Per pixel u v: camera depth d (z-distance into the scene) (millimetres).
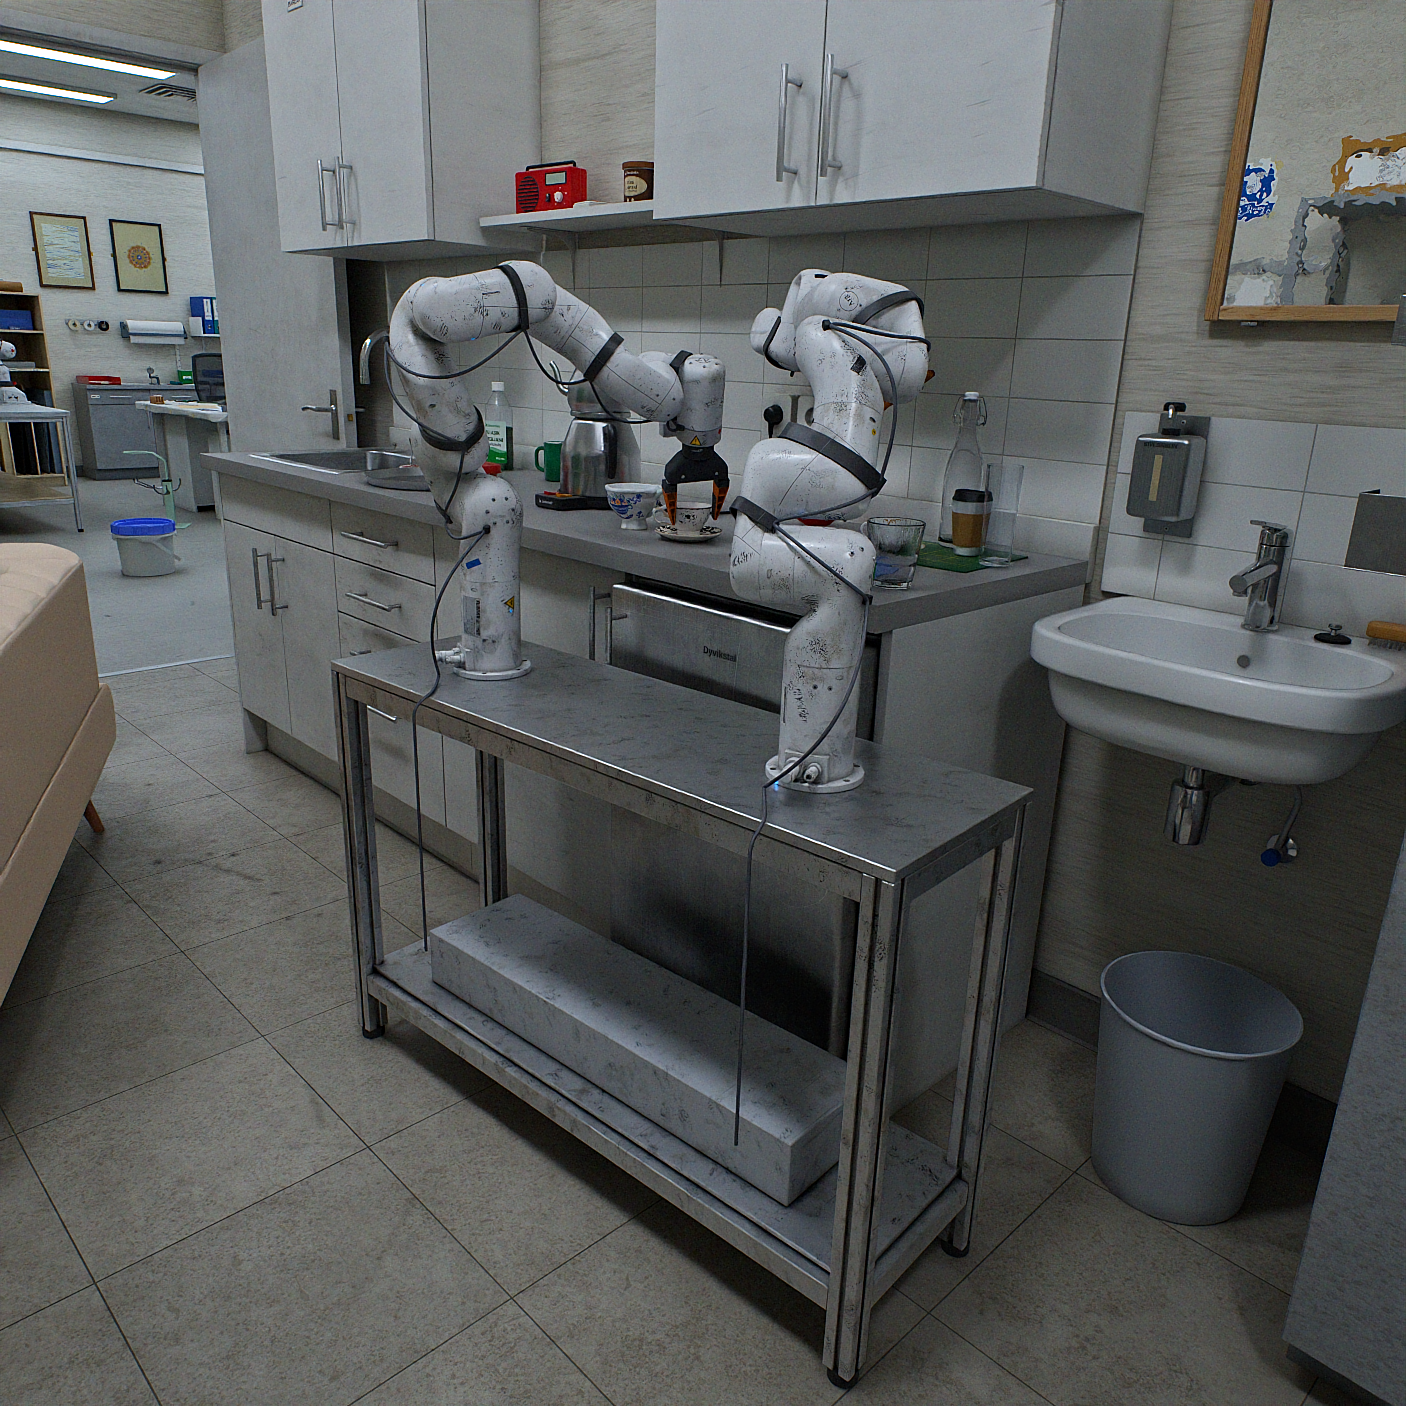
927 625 1586
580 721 1571
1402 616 1579
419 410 1615
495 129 2643
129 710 3753
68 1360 1377
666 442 2609
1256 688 1367
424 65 2487
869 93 1671
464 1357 1399
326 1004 2132
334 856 2744
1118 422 1829
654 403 1690
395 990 1940
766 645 1654
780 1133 1451
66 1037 2005
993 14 1509
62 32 3495
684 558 1780
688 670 1791
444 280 1499
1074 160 1562
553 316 1621
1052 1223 1651
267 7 2920
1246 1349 1450
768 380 2346
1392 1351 1274
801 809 1293
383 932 2399
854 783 1358
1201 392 1725
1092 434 1857
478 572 1710
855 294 1440
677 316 2503
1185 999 1808
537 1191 1679
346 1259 1542
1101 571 1900
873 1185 1294
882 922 1172
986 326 1958
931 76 1592
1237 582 1555
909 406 2106
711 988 1907
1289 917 1783
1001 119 1529
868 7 1644
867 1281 1336
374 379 3543
